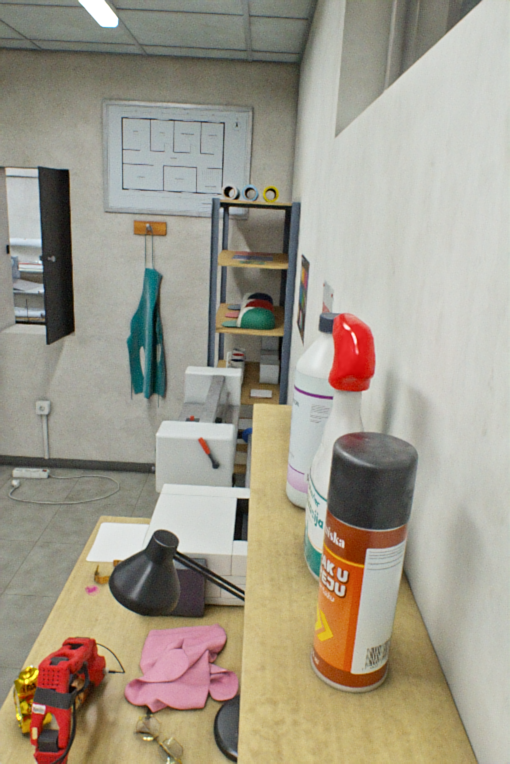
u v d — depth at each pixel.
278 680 0.465
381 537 0.416
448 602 0.482
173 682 1.271
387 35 1.399
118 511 3.522
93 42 3.066
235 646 1.401
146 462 4.031
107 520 1.919
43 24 2.784
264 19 2.547
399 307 0.706
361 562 0.423
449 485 0.496
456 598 0.465
